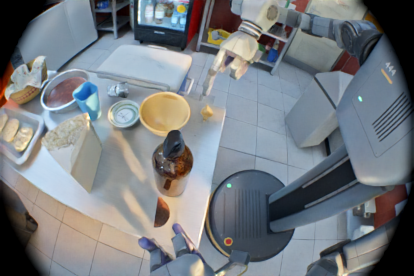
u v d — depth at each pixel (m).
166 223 0.378
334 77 1.131
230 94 1.887
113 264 0.918
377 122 0.253
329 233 1.269
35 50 1.190
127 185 0.404
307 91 1.457
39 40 1.180
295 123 1.678
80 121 0.335
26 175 0.338
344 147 0.540
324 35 0.484
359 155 0.303
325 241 1.224
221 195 1.053
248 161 1.512
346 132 0.350
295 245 1.188
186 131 0.511
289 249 1.166
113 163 0.424
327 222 1.324
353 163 0.320
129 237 1.045
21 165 0.345
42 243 0.816
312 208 0.660
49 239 0.856
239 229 0.961
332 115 1.241
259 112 1.833
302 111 1.561
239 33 0.403
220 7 2.091
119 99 0.528
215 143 0.508
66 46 1.600
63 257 0.828
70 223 0.977
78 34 1.687
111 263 0.918
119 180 0.406
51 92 0.483
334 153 0.595
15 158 0.329
